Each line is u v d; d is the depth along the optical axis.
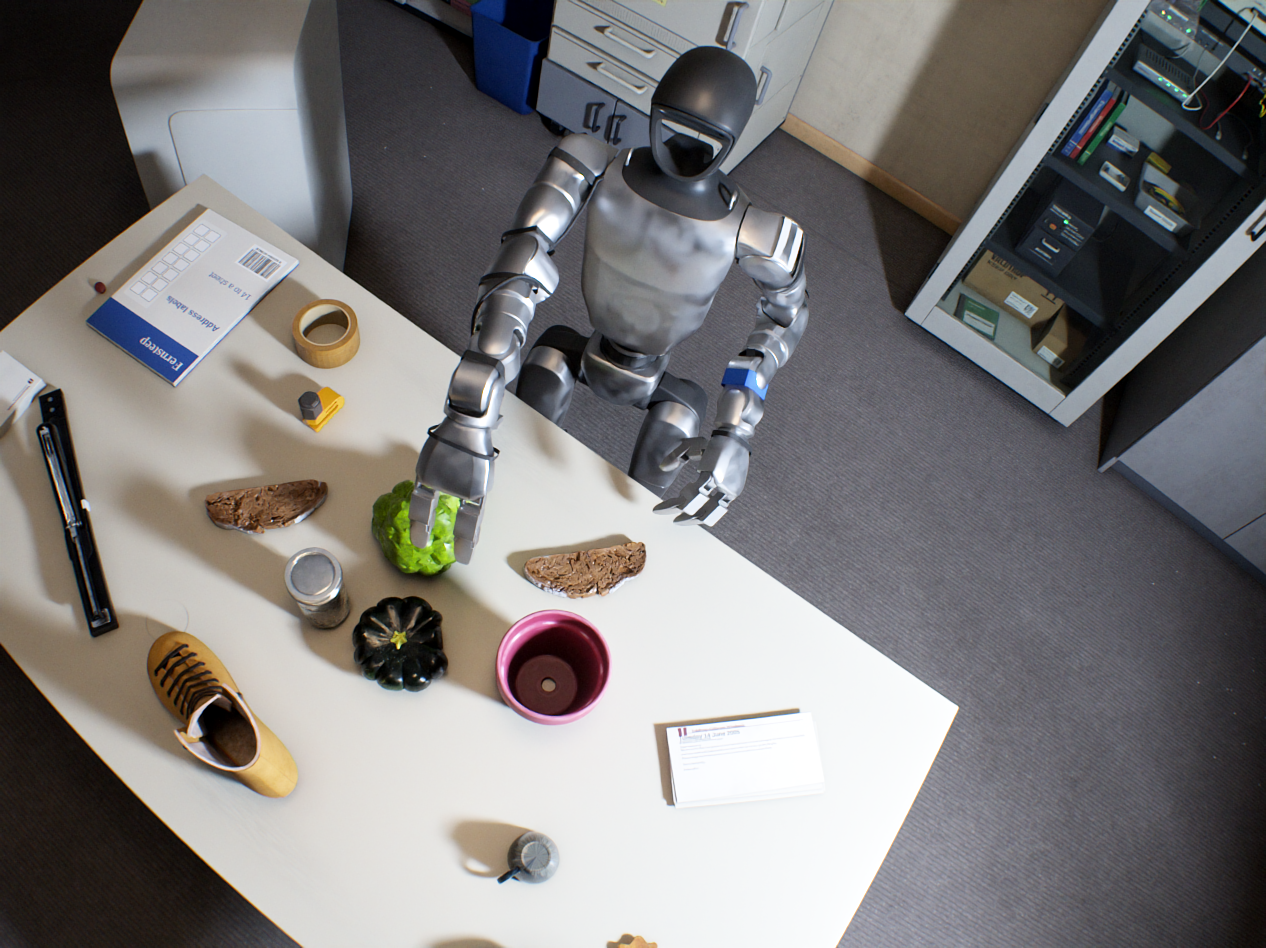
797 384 2.386
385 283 2.286
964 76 2.422
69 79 2.472
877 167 2.838
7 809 1.445
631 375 1.354
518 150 2.637
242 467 1.174
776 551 2.116
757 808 1.083
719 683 1.159
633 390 1.371
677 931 0.987
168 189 1.624
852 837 1.084
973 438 2.420
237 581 1.093
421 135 2.595
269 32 1.448
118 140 2.371
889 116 2.677
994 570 2.213
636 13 2.132
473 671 1.102
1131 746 2.028
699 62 0.892
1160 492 2.423
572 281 2.412
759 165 2.820
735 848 1.051
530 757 1.062
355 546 1.153
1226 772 2.036
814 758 1.118
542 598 1.170
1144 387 2.476
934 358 2.542
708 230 1.053
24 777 1.490
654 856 1.029
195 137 1.514
